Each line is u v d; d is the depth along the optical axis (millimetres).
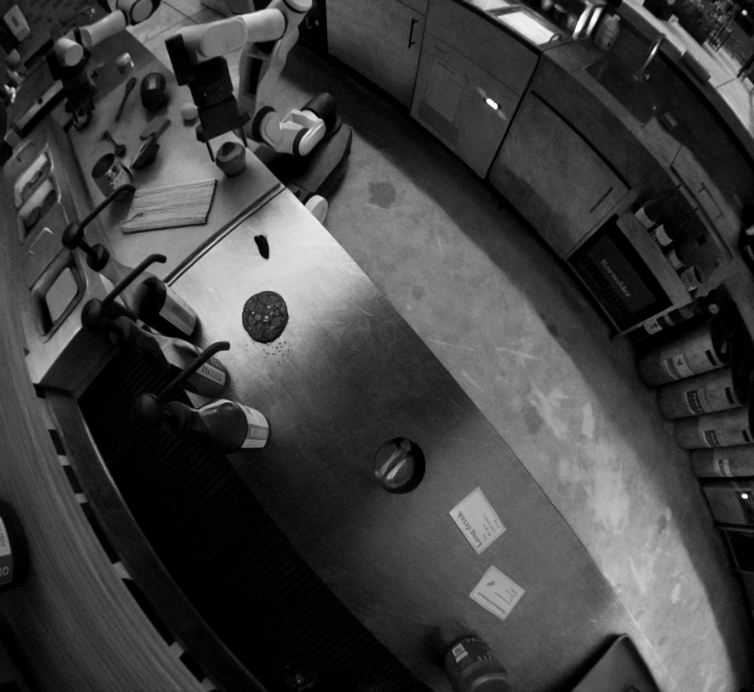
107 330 594
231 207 695
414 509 596
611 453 1520
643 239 1031
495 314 1643
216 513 576
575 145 1117
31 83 633
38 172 630
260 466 601
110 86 825
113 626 185
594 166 1106
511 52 1032
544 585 568
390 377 644
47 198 620
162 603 471
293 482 598
